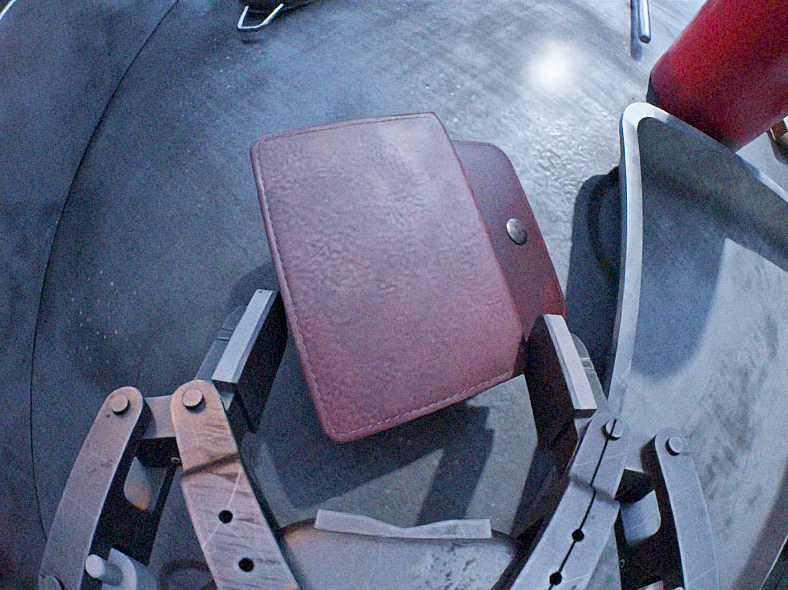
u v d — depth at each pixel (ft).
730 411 0.415
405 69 0.510
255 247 0.485
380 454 0.447
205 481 0.170
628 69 0.500
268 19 0.513
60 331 0.489
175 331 0.477
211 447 0.204
